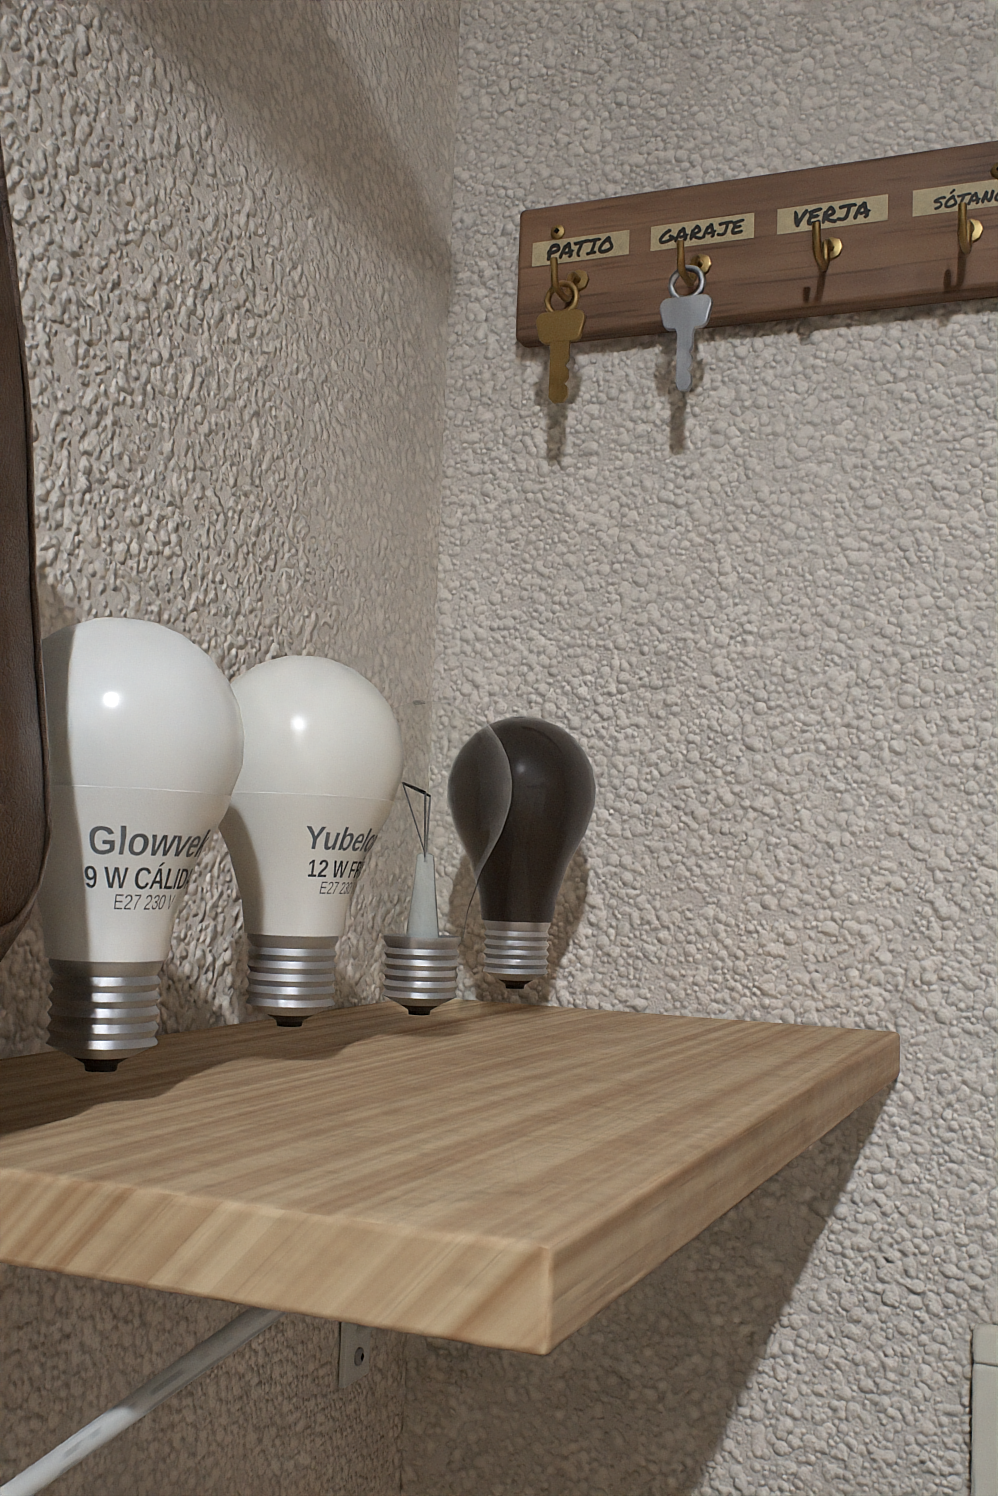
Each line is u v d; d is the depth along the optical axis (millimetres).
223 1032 510
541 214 679
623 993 647
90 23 466
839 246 622
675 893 642
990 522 605
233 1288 259
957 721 603
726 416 652
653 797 649
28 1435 441
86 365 464
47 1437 449
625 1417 630
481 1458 653
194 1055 448
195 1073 411
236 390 542
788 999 619
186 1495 515
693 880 639
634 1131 345
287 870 418
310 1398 593
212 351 528
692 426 657
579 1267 250
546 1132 339
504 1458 649
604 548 668
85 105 464
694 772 643
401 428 664
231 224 539
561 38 699
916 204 613
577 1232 250
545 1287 238
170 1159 294
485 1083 412
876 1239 597
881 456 624
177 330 509
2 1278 431
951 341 617
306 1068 429
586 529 672
